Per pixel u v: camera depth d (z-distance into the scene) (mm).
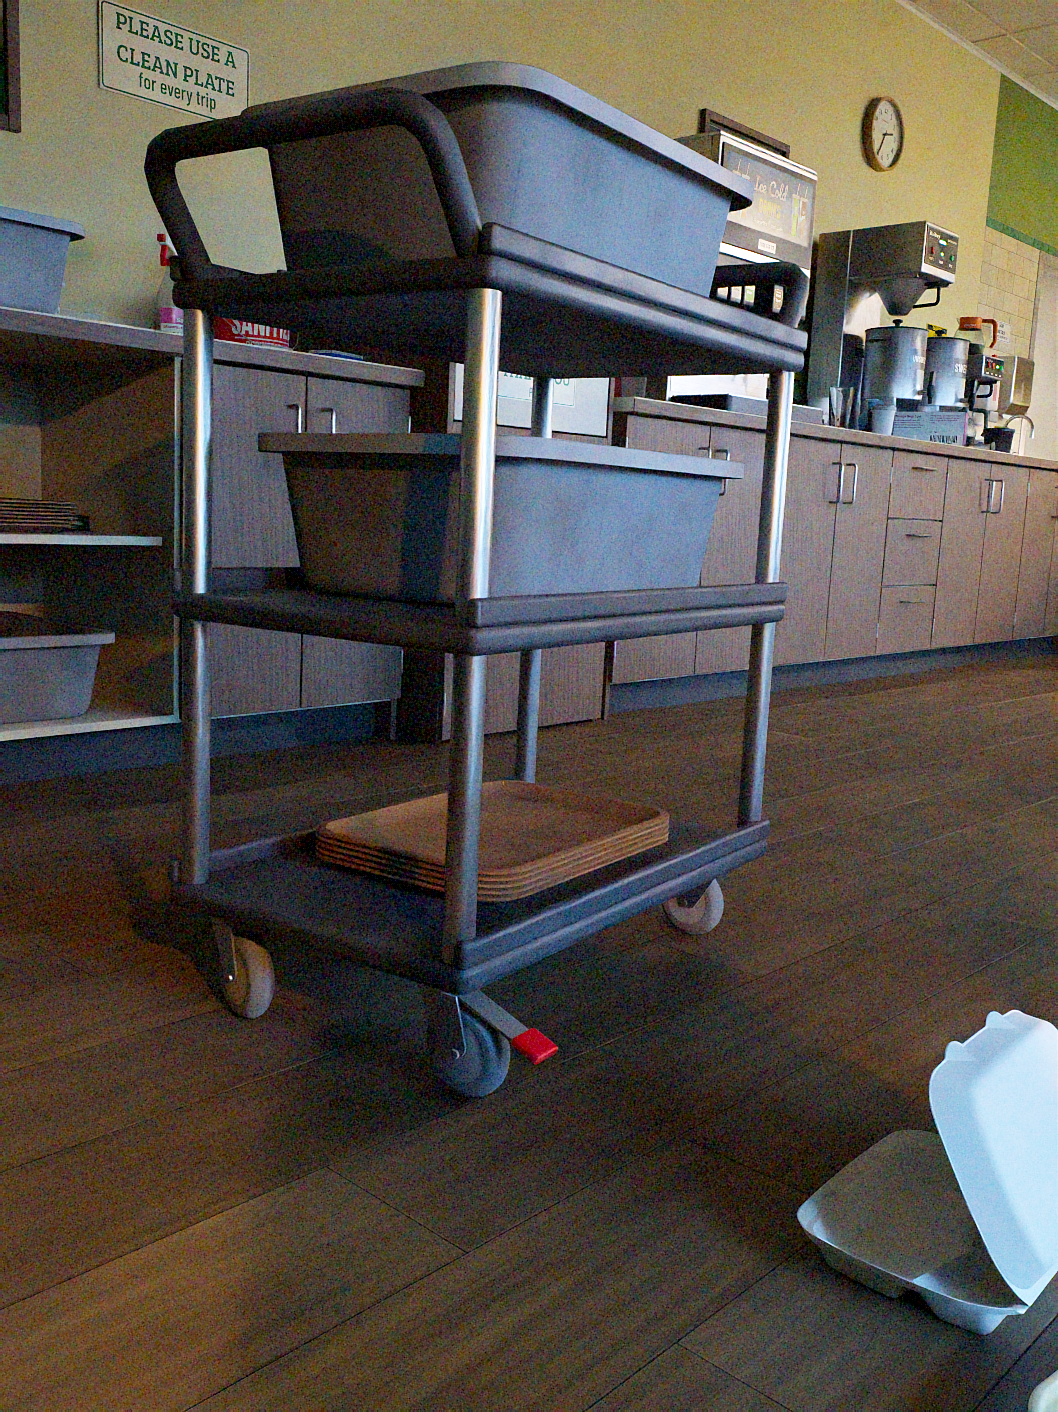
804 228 4280
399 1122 1225
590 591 1429
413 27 3678
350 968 1620
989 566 5357
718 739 3400
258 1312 933
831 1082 1357
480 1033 1251
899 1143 1170
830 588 4421
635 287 1311
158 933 1715
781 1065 1393
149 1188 1091
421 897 1431
